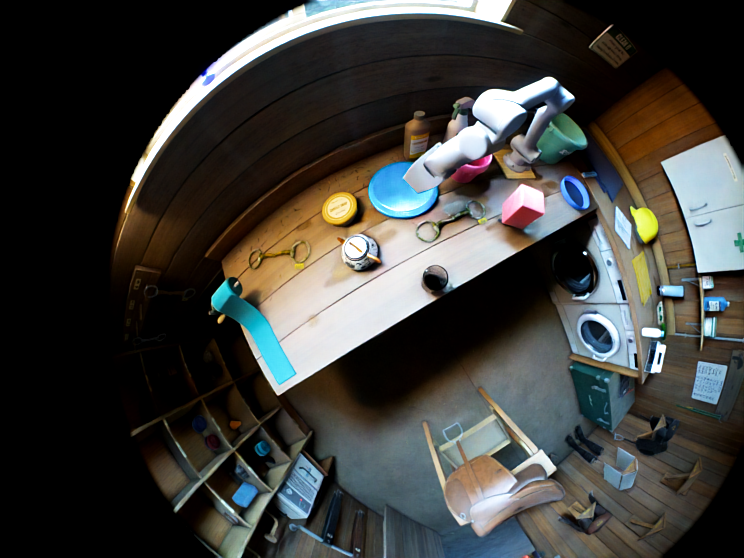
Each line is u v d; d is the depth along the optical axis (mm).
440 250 591
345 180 529
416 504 1490
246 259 466
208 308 563
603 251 920
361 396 1404
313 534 556
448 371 1526
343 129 378
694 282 593
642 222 725
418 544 1112
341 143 429
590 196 727
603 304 1130
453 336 1529
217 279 502
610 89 308
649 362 834
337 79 199
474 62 263
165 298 239
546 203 666
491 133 236
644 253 843
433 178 406
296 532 505
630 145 587
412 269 577
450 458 1218
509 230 633
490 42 176
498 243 625
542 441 1740
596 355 1357
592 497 937
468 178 559
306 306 519
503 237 629
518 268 1627
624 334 1025
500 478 749
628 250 791
